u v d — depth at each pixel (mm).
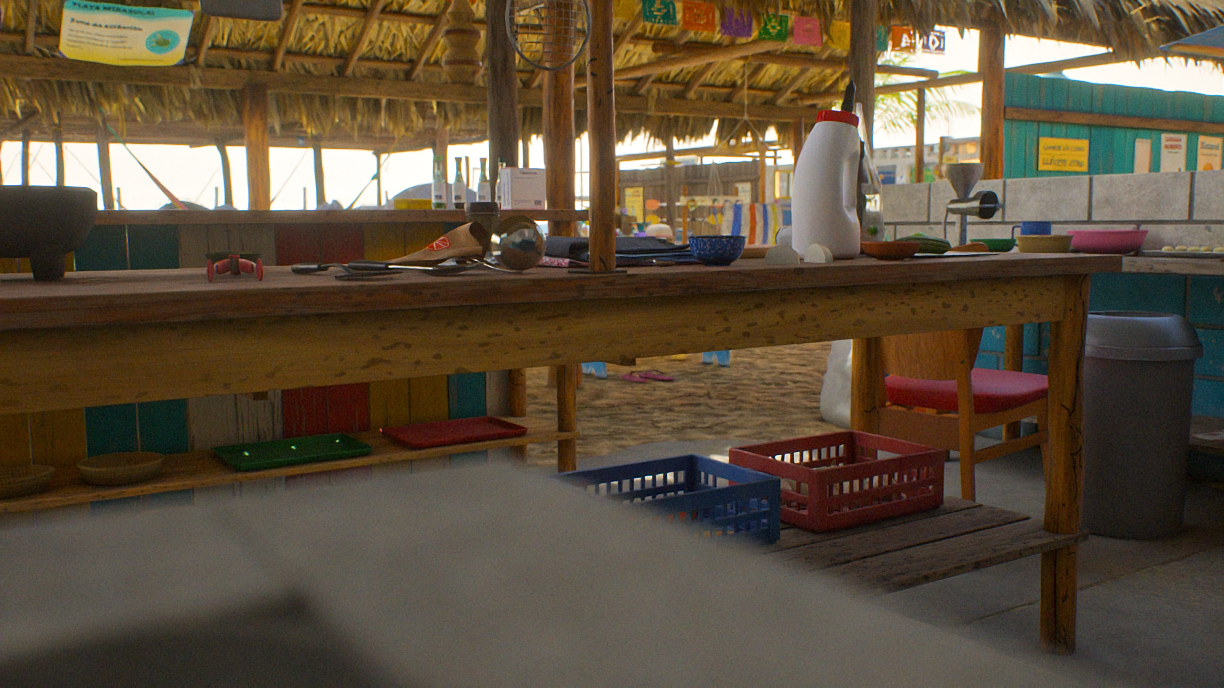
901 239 2159
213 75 10671
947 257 2217
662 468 2461
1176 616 2601
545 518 205
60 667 148
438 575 173
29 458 3279
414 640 146
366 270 1825
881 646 142
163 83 10431
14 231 1515
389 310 1489
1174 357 3141
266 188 10977
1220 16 8350
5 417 3235
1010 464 4227
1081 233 3959
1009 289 2194
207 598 163
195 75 10572
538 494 224
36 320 1205
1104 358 3192
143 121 16861
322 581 170
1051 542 2295
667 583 168
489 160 4303
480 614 155
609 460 4358
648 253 1929
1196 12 8367
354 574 174
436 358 1533
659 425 5106
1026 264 2121
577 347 1656
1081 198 4307
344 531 198
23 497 2939
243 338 1387
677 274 1671
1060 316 2291
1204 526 3357
